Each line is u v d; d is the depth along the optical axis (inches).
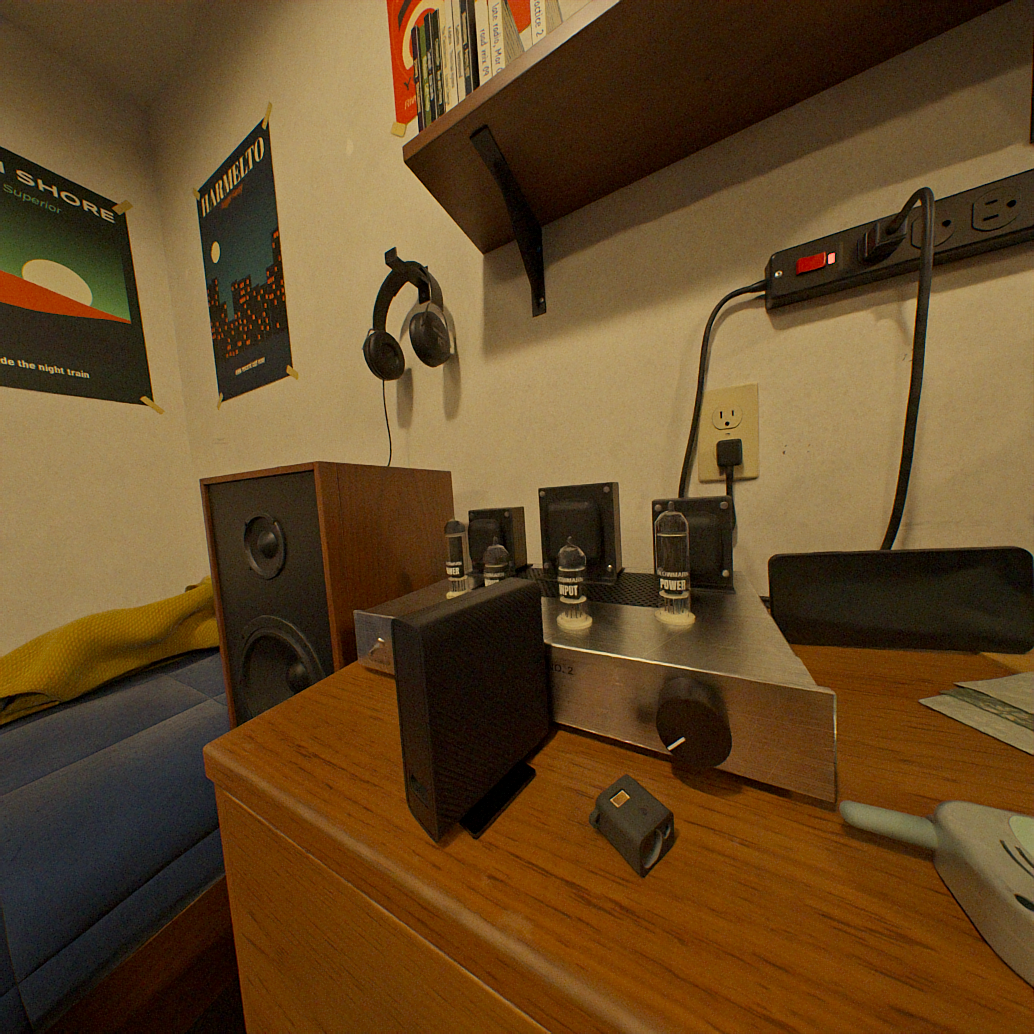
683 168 16.96
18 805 14.93
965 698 8.17
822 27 12.27
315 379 32.12
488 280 22.62
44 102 36.25
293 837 6.82
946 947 4.09
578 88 13.58
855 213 14.26
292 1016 7.76
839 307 14.74
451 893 5.04
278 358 34.49
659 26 11.92
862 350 14.52
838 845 5.29
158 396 43.61
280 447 35.89
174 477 44.78
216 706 21.62
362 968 6.19
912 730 7.48
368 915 5.95
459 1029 5.08
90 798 15.38
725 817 5.86
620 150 16.21
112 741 18.98
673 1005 3.80
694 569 11.18
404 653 5.82
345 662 13.52
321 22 27.69
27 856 13.32
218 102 35.64
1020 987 3.74
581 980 4.05
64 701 22.82
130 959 15.35
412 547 17.78
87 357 38.38
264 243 33.83
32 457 34.95
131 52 37.46
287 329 33.36
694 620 8.98
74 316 37.62
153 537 42.83
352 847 5.89
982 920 4.10
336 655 13.23
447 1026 5.21
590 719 7.68
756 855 5.24
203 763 17.89
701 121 15.18
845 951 4.12
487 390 23.40
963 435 13.39
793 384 15.70
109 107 40.48
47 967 12.45
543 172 17.04
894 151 13.59
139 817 15.44
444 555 20.67
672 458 18.35
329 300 30.21
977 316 12.96
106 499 39.40
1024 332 12.48
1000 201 11.76
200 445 44.59
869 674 9.62
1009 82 12.14
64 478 36.74
